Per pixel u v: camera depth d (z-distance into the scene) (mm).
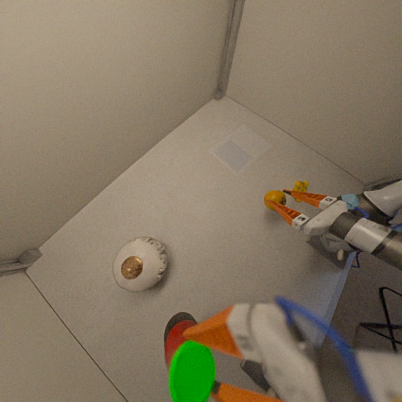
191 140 643
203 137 653
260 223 532
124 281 328
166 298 433
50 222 435
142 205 528
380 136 468
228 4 430
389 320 1021
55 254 453
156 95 454
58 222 460
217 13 422
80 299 416
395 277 1150
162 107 510
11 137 249
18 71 209
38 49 211
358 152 550
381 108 418
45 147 303
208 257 481
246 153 636
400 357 75
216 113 711
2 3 165
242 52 551
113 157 480
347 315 1035
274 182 595
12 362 269
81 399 294
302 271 482
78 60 256
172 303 429
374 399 66
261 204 558
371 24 322
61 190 399
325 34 381
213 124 684
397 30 306
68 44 232
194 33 409
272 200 411
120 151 488
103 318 404
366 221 234
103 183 519
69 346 358
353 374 71
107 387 342
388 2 288
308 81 488
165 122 578
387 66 353
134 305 421
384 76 368
